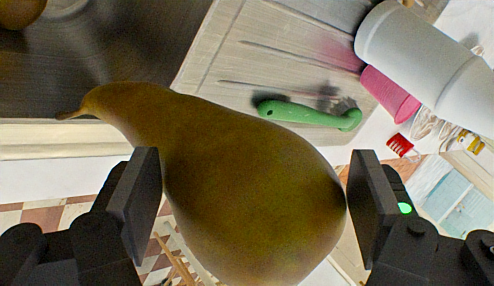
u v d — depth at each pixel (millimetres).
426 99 437
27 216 1605
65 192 353
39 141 295
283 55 420
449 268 92
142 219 120
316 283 3733
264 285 127
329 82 525
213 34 335
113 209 106
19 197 321
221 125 140
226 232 121
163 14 351
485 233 95
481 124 400
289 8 377
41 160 311
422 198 8357
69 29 404
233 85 404
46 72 332
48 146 303
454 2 593
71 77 347
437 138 1147
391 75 468
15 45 336
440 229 5688
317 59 470
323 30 438
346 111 549
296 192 121
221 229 122
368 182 117
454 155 2860
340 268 2543
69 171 340
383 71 478
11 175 300
